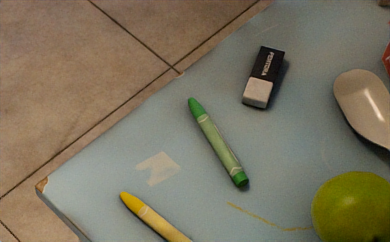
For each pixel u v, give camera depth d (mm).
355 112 672
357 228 564
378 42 709
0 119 1274
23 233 1172
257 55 699
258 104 681
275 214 637
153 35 1329
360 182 571
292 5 738
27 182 1213
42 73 1311
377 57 701
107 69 1303
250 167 659
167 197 652
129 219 646
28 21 1367
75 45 1333
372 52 704
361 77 678
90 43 1332
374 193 562
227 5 1346
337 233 571
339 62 702
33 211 1188
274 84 697
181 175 661
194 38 1318
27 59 1327
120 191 659
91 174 669
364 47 708
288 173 654
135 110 696
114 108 1265
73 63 1315
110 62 1310
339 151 659
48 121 1264
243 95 681
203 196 650
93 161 675
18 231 1174
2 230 1177
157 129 685
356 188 567
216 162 664
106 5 1369
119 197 656
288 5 738
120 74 1296
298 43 716
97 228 644
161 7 1356
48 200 662
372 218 560
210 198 649
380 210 559
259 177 654
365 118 669
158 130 684
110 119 1255
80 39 1338
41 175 1217
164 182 659
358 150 658
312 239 624
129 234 639
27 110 1277
